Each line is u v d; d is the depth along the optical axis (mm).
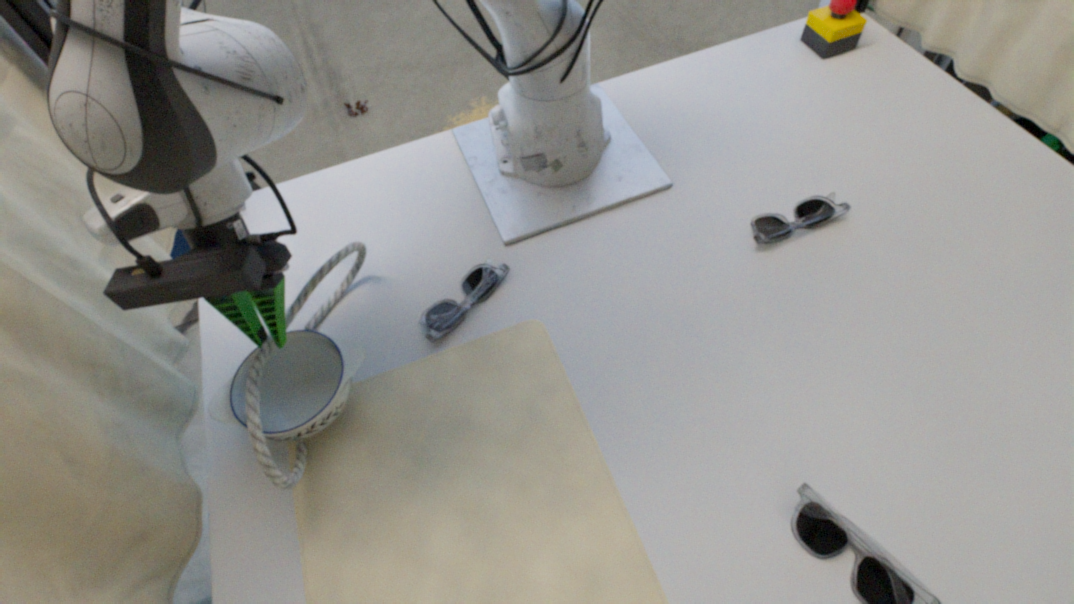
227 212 509
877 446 601
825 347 669
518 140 794
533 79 702
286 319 618
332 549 579
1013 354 647
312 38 2614
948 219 760
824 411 626
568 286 744
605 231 791
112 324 622
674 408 640
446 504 596
